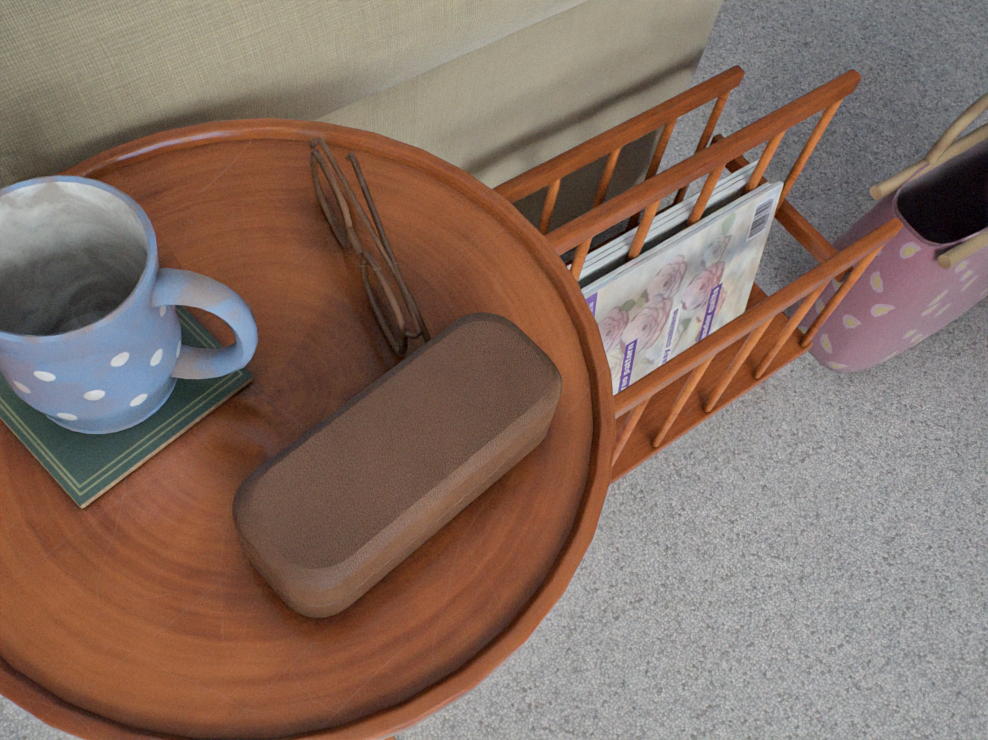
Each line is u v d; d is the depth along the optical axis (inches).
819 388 47.02
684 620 40.79
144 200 21.05
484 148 36.50
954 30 60.63
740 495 43.83
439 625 17.45
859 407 46.77
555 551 18.36
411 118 32.08
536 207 42.77
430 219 21.69
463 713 38.01
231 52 22.63
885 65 58.40
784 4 59.96
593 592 40.92
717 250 37.59
